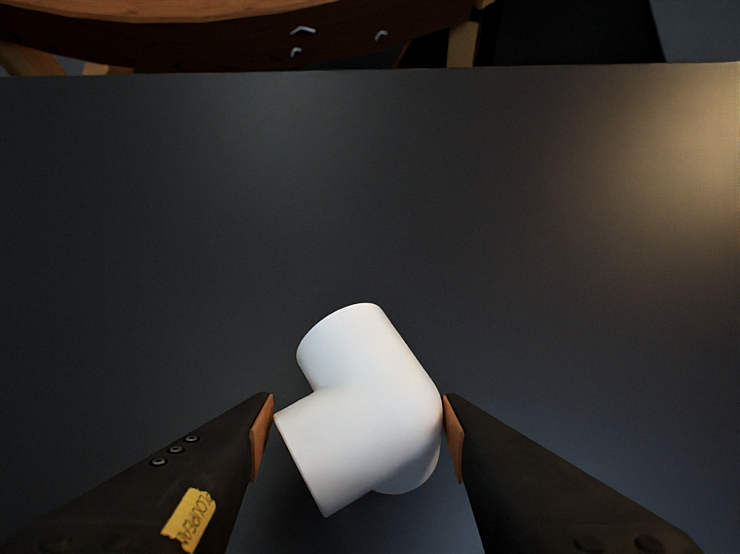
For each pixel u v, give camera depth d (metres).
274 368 0.270
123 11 0.438
